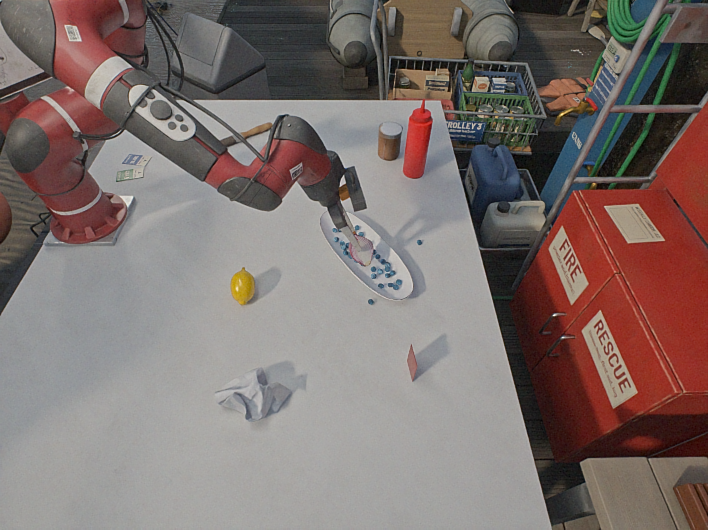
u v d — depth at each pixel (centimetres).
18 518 76.4
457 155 274.8
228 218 124.8
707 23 96.5
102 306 105.0
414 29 281.1
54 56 60.5
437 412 89.3
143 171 137.7
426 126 121.5
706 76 144.4
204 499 78.6
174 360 96.1
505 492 79.9
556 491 151.6
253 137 150.5
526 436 86.4
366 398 91.0
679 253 113.4
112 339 99.3
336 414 88.8
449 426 87.5
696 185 116.1
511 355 185.1
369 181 136.1
